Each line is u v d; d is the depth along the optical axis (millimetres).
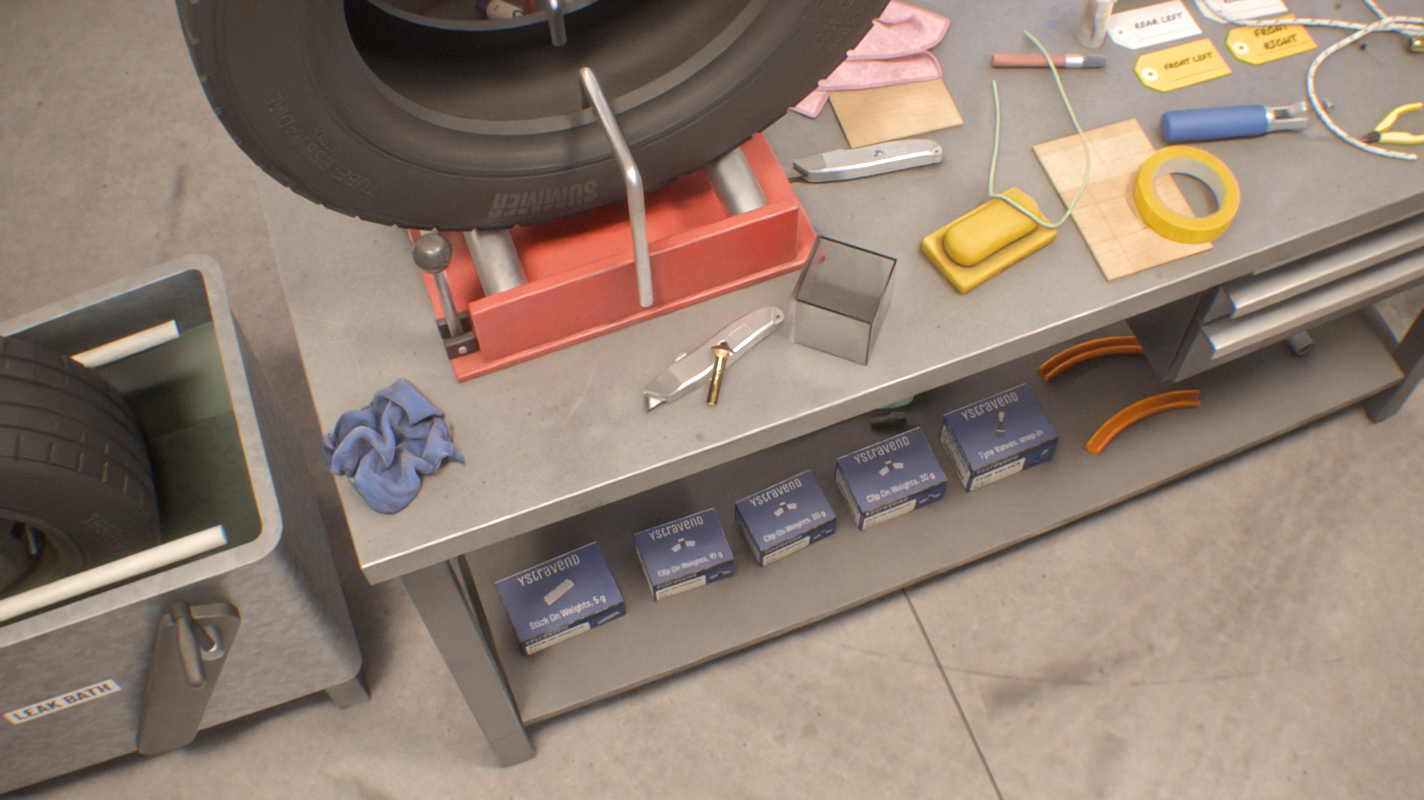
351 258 1511
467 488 1381
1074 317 1458
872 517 2096
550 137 1331
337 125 1188
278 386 2457
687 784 2117
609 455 1395
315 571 1878
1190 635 2204
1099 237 1498
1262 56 1624
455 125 1279
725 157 1442
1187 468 2157
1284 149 1559
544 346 1440
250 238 2609
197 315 1910
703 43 1477
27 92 2812
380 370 1445
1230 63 1620
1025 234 1477
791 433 1434
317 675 1979
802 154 1562
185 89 2793
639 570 2101
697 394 1424
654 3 1473
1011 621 2227
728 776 2122
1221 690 2159
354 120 1195
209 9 1040
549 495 1376
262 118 1144
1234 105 1590
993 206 1472
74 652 1678
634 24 1486
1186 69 1614
